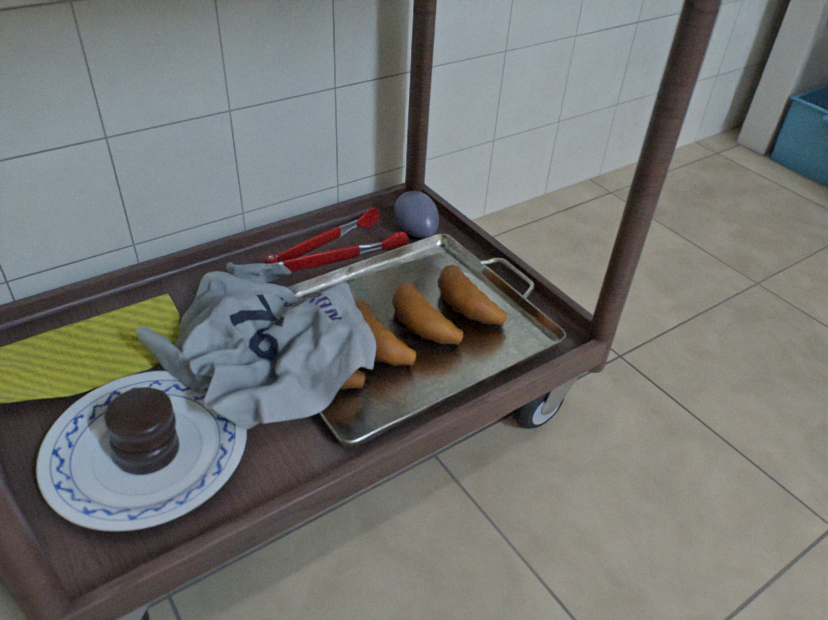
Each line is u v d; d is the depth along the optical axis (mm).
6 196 772
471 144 1144
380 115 1004
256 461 679
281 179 969
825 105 1498
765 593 736
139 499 632
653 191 674
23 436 687
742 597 731
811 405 948
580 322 846
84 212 833
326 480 640
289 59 873
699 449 879
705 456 871
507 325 845
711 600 727
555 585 731
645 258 1191
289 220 960
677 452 874
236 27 812
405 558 746
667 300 1106
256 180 946
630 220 700
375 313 850
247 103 874
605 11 1147
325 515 780
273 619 689
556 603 716
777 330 1064
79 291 834
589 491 823
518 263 911
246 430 684
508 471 839
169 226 910
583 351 789
